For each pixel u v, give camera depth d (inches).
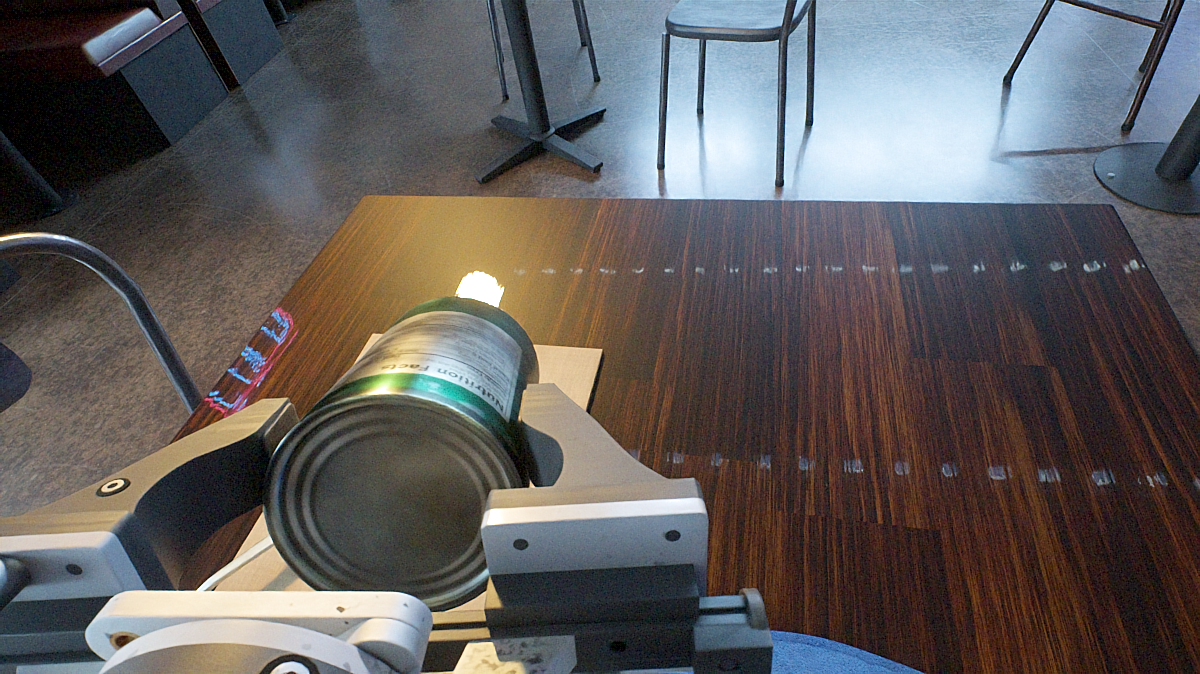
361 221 26.80
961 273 20.24
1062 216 21.51
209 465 6.37
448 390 6.68
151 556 5.04
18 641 4.52
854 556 14.44
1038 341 17.99
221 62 116.86
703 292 21.13
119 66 95.63
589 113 91.66
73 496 5.71
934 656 12.84
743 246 22.52
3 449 61.78
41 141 108.47
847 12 108.67
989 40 95.05
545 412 6.72
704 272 21.82
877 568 14.19
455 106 102.36
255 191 91.17
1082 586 13.40
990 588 13.60
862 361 18.29
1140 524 14.14
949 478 15.46
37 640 4.52
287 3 154.04
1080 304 18.74
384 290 23.35
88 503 5.60
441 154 91.86
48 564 4.60
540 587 4.62
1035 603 13.29
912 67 92.23
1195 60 83.84
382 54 122.44
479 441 6.59
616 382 18.90
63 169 104.44
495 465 6.69
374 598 4.07
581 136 90.37
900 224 22.28
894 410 17.00
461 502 6.80
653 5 122.43
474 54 116.60
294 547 6.81
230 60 117.76
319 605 4.00
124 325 73.11
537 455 6.58
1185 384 16.44
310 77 118.88
